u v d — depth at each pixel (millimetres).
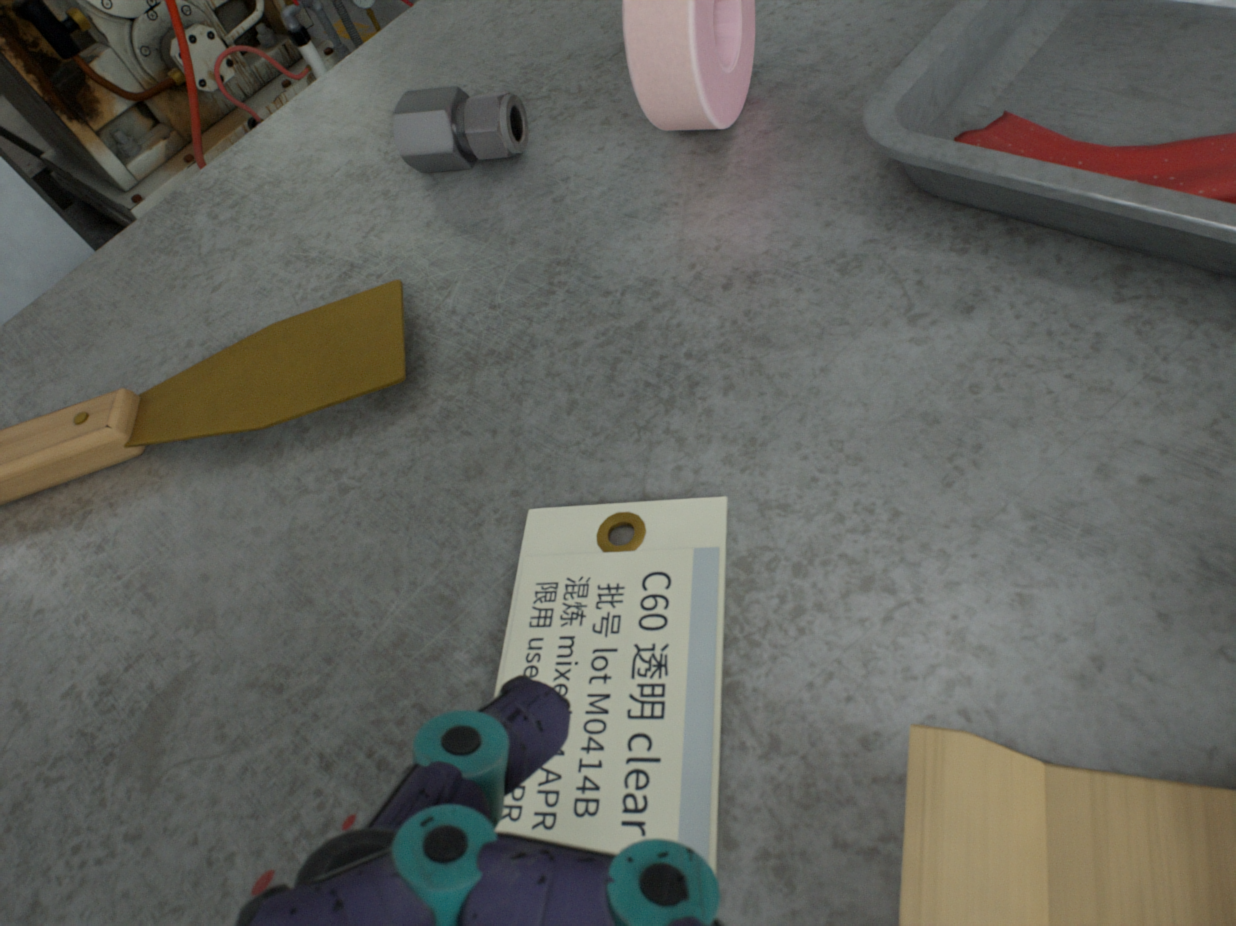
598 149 323
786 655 190
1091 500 192
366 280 313
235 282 336
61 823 213
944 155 229
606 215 298
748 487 218
